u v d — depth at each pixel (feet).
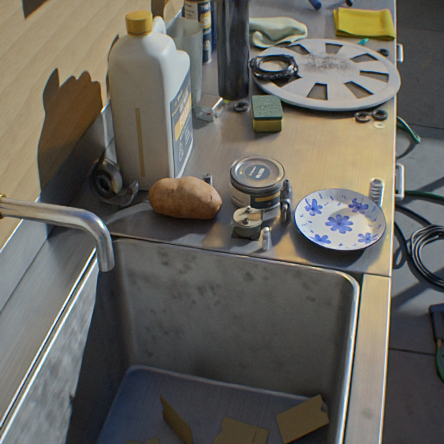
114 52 3.602
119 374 3.966
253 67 5.104
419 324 7.252
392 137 4.467
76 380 3.355
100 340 3.645
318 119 4.665
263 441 3.650
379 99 4.775
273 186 3.764
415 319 7.316
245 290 3.606
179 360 3.993
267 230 3.499
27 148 3.313
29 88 3.253
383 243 3.588
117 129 3.829
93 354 3.558
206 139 4.472
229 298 3.661
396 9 15.143
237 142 4.433
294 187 4.015
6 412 2.746
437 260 8.090
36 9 3.203
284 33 5.717
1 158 3.065
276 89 4.891
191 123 4.289
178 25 5.674
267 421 3.768
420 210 8.906
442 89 11.805
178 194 3.677
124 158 3.913
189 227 3.731
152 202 3.740
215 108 4.641
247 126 4.598
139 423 3.769
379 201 3.811
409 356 6.894
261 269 3.512
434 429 6.139
